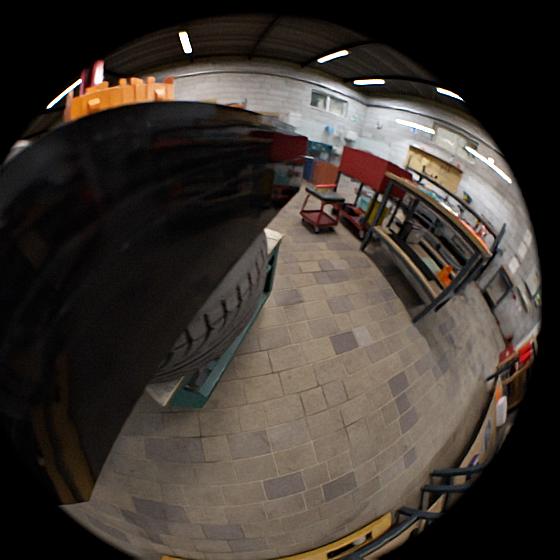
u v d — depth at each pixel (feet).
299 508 1.120
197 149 0.296
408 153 7.217
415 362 2.483
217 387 2.331
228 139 0.362
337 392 2.294
